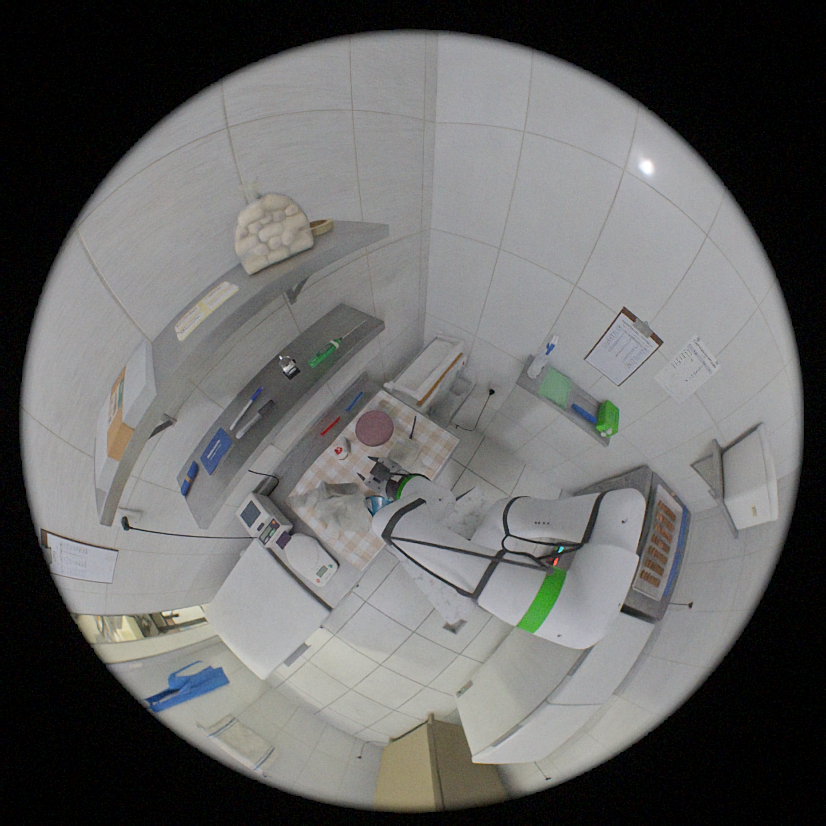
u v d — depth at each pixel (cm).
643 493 74.1
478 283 86.5
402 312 102.3
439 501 52.4
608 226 32.9
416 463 89.6
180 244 16.8
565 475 151.1
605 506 27.2
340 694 83.9
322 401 90.4
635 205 19.8
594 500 30.8
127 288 11.3
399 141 31.3
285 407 49.5
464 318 108.4
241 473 43.4
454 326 117.2
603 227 34.5
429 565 36.5
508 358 110.5
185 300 25.4
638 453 85.0
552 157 24.6
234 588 63.1
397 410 101.1
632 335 53.9
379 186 43.1
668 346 43.1
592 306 59.8
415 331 125.8
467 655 107.9
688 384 42.2
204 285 27.5
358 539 77.1
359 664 103.3
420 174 48.0
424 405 108.3
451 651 110.7
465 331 115.2
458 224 67.1
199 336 20.4
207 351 21.5
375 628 120.9
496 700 54.1
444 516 53.3
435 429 97.2
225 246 25.9
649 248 27.1
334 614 124.4
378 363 112.5
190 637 53.6
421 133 31.4
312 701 74.1
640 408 70.0
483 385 140.9
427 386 101.1
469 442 187.9
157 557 33.6
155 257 13.6
